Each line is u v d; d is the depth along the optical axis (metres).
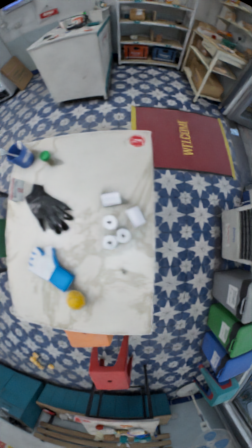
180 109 1.288
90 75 0.905
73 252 0.494
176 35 0.779
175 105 1.290
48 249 0.470
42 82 1.314
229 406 0.617
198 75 1.006
